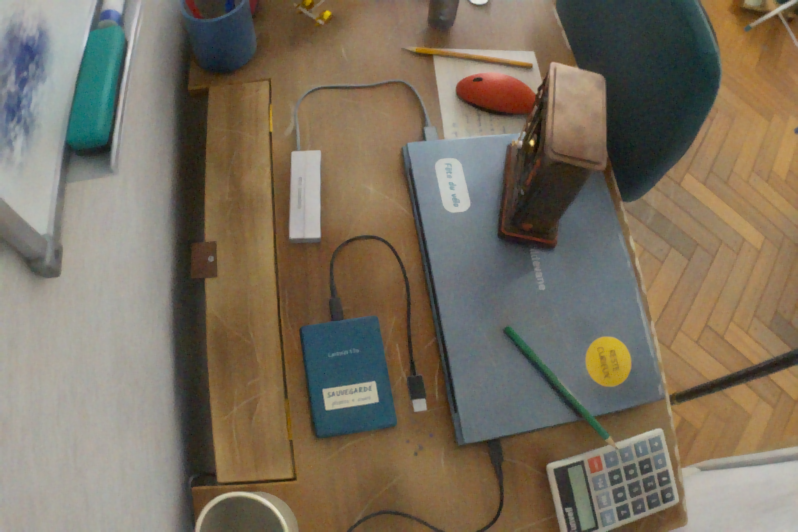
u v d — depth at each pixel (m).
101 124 0.323
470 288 0.580
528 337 0.567
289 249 0.603
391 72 0.690
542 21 0.742
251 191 0.622
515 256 0.595
